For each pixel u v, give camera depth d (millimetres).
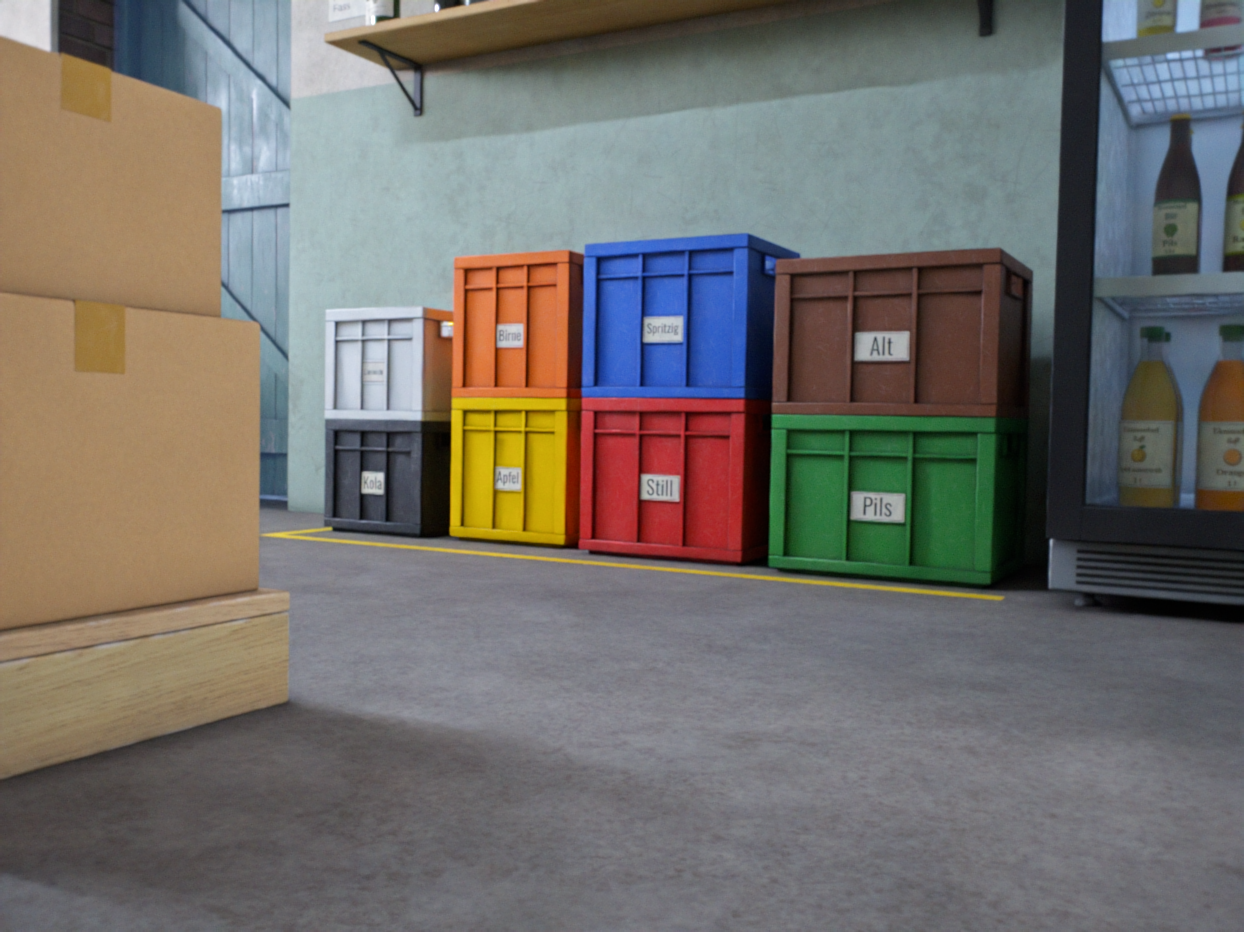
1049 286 2367
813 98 2599
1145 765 970
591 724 1069
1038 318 2379
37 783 871
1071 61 1741
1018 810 849
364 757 952
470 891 686
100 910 651
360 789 870
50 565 924
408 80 3156
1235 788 912
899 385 2072
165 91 1032
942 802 864
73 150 951
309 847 751
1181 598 1719
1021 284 2157
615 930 637
